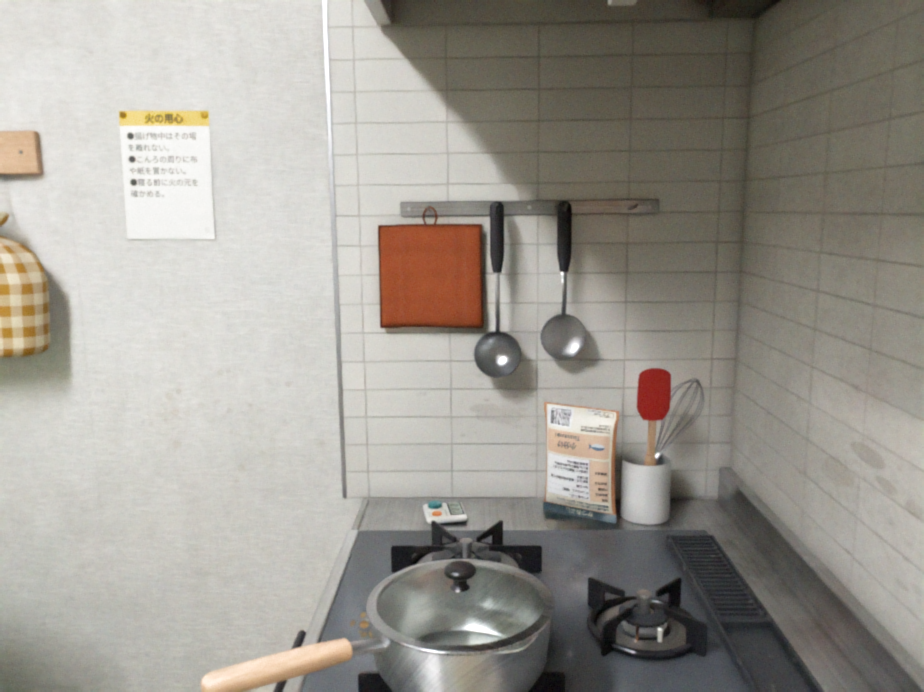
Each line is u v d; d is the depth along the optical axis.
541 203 1.296
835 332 0.963
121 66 1.278
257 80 1.278
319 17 1.258
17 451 1.402
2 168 1.295
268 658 0.668
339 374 1.360
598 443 1.254
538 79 1.266
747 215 1.275
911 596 0.797
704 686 0.827
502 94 1.271
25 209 1.324
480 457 1.383
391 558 1.088
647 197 1.295
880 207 0.852
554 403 1.297
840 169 0.946
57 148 1.304
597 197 1.297
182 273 1.337
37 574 1.444
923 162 0.769
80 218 1.324
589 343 1.342
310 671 0.678
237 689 0.642
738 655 0.858
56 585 1.447
